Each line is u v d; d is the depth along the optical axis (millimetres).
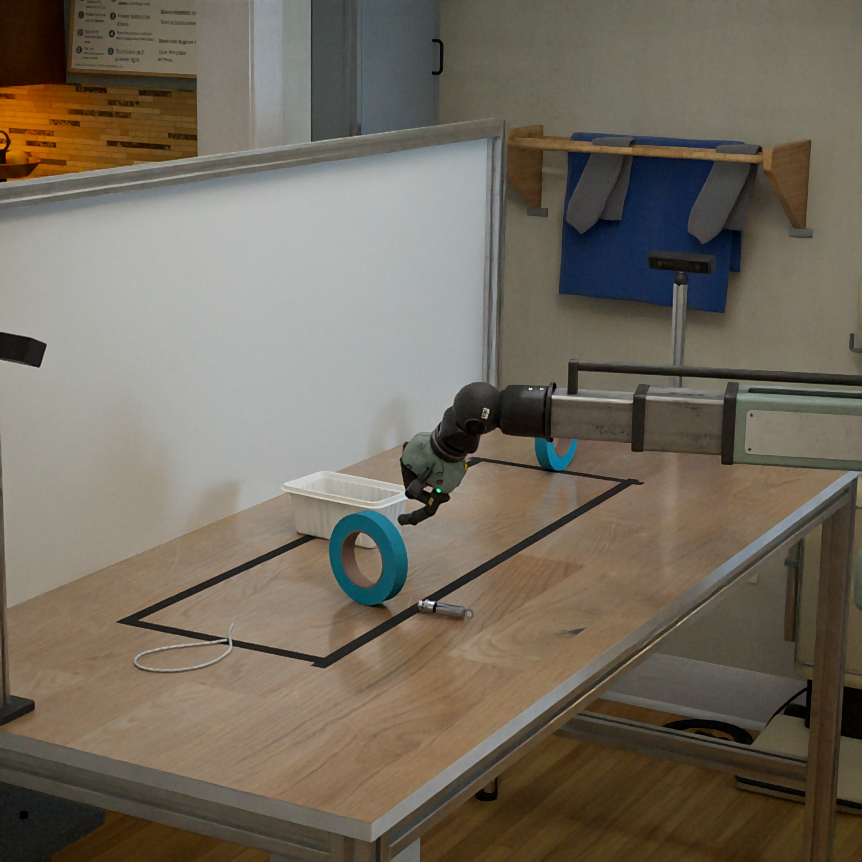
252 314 3071
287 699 2317
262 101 3871
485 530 3026
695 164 4108
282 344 3160
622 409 2622
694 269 3542
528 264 4451
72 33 4895
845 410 2547
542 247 4426
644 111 4243
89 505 2761
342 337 3327
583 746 4275
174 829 3837
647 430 2614
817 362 4165
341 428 3362
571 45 4295
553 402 2639
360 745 2184
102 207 2703
